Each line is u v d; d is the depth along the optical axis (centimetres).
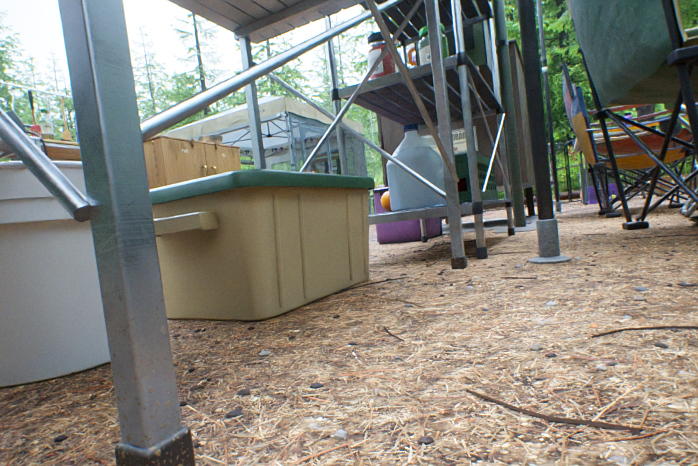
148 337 23.5
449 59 107.4
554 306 53.0
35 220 44.5
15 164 43.7
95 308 49.7
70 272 47.5
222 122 751.9
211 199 64.9
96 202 23.0
